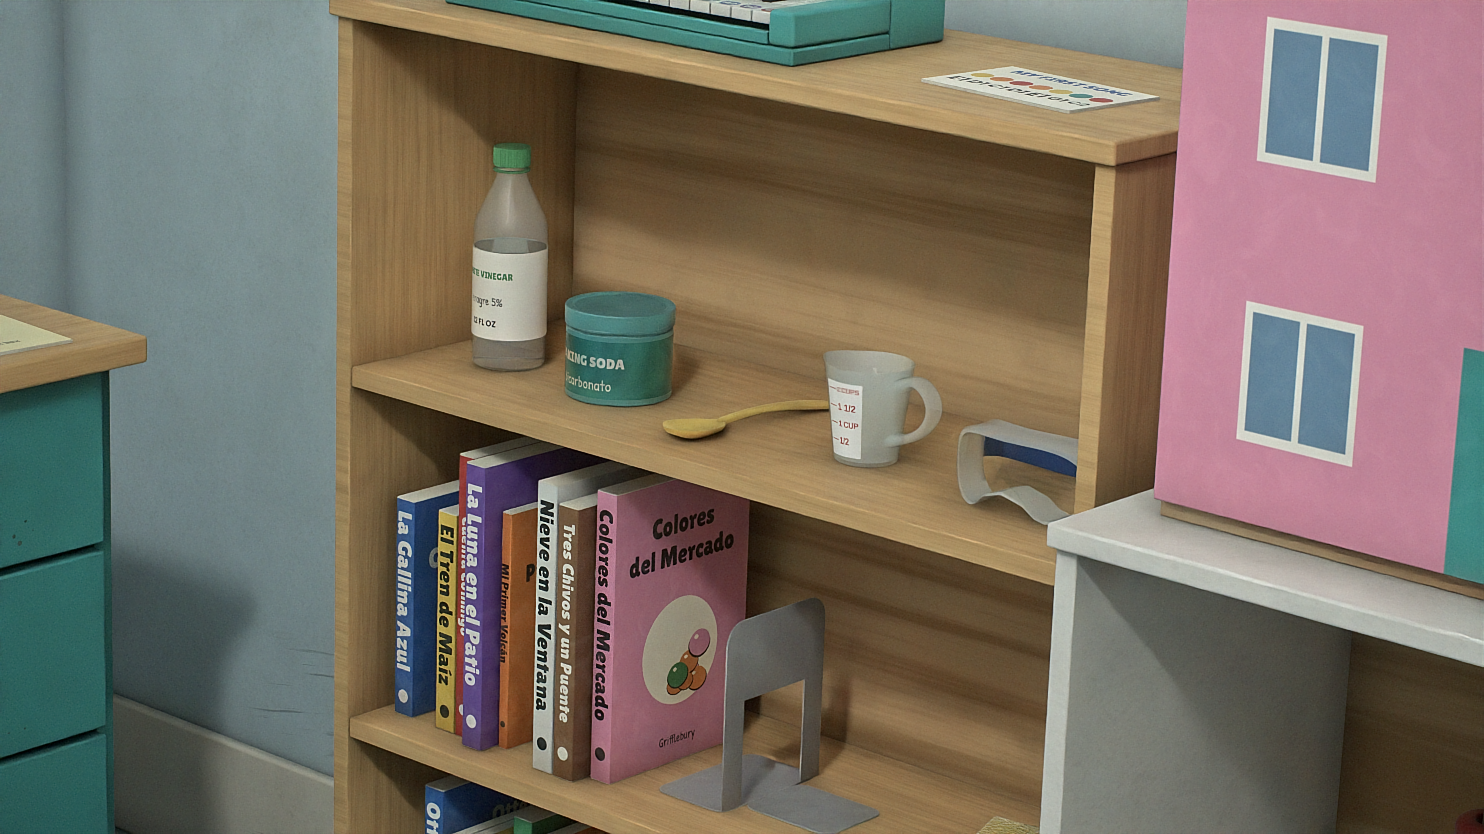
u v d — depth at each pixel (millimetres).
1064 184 2970
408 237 3188
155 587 3888
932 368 3096
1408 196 2389
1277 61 2437
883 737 3207
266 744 3813
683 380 3161
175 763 3897
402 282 3194
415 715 3259
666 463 2940
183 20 3694
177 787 3902
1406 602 2409
